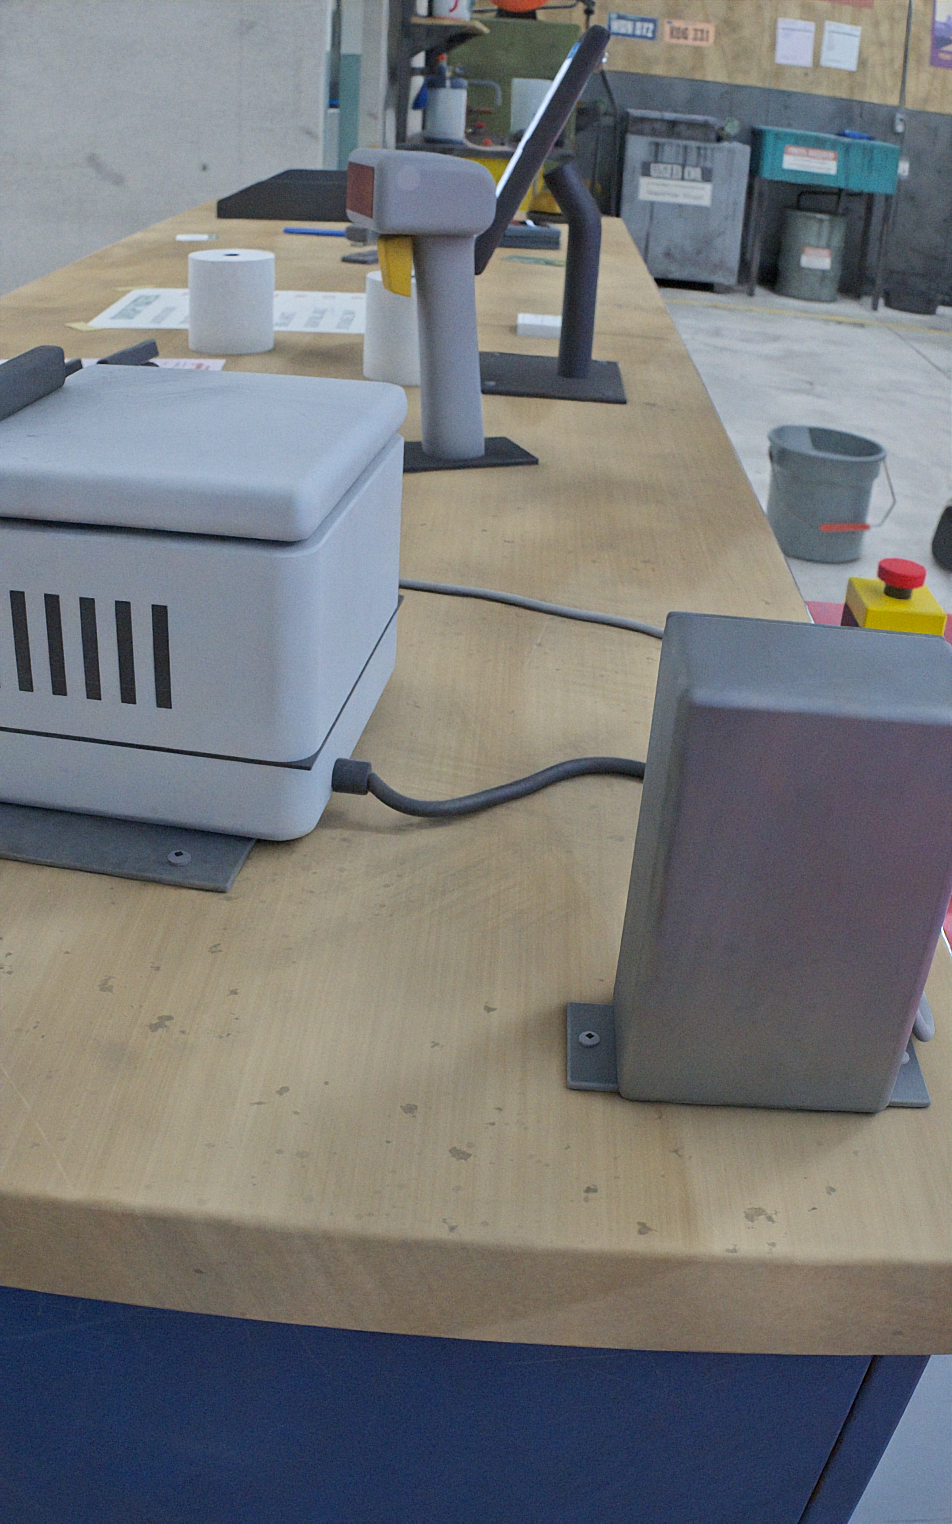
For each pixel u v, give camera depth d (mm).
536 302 1396
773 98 7476
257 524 393
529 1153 336
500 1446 385
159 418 451
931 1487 983
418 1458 391
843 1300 316
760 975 329
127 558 405
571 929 422
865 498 3485
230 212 1945
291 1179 324
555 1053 370
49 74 3159
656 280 7776
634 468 864
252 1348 368
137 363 732
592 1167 333
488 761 513
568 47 5995
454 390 823
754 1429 376
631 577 690
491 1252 312
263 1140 335
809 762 300
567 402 1009
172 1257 320
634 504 797
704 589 682
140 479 395
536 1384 368
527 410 980
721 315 6853
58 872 433
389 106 4658
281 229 1852
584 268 1016
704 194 7185
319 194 1926
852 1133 346
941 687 303
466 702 555
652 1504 399
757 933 323
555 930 421
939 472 4464
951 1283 312
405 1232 312
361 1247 314
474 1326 326
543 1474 392
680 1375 363
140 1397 385
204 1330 365
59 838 445
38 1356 378
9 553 411
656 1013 337
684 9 7249
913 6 7102
